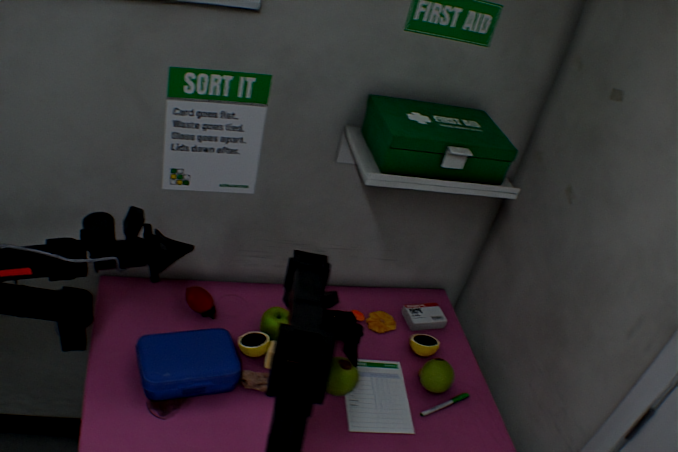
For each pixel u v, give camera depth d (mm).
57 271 1067
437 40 1223
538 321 1362
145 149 1237
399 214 1502
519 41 1261
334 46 1186
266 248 1480
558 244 1309
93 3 1016
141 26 1069
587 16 1222
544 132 1379
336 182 1401
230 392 1244
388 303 1599
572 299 1247
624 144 1112
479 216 1564
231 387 1231
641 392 1004
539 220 1385
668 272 985
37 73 1071
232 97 1208
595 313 1171
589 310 1190
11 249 1046
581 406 1184
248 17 1108
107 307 1339
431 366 1342
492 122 1291
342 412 1276
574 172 1264
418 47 1225
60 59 1067
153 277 1090
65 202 1270
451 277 1688
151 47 1100
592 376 1161
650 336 1015
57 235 1319
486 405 1385
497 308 1541
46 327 1488
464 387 1417
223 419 1185
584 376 1185
